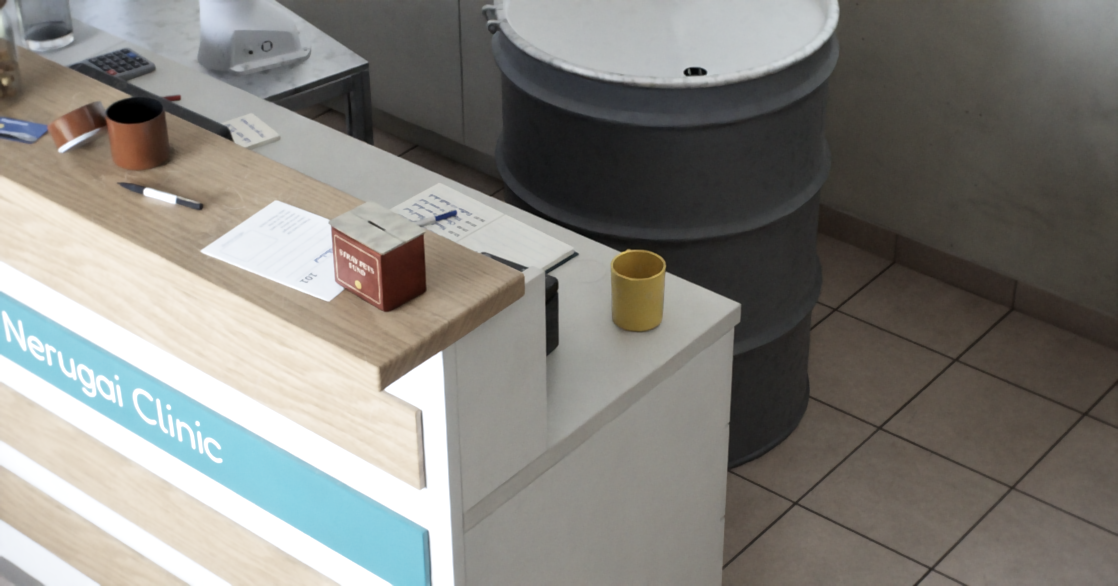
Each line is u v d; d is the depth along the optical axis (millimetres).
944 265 4474
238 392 2851
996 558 3729
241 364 2790
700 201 3597
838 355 4268
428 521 2684
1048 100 4121
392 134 5069
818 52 3601
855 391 4161
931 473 3938
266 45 3983
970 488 3898
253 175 2755
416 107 4884
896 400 4135
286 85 3925
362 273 2474
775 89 3535
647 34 3655
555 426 2826
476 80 4702
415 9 4731
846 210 4601
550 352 2958
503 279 2537
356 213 2497
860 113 4452
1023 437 4030
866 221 4566
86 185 2736
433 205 3296
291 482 2841
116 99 2939
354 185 3376
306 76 3956
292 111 3945
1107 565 3710
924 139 4369
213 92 3653
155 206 2689
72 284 2998
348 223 2478
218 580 3132
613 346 2985
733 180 3592
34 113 2906
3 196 2774
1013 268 4366
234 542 3022
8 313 3169
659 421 3003
